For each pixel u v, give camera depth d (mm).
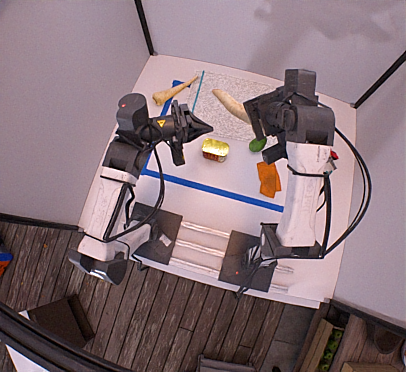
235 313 1596
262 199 896
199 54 1020
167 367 1497
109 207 426
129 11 756
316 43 752
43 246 1732
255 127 524
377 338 842
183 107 481
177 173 927
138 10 801
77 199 844
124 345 1541
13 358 902
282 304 1601
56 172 680
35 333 132
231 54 965
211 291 1641
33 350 122
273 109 457
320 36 714
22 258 1705
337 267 823
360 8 542
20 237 1751
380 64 708
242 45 893
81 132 757
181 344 1544
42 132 568
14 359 903
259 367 1481
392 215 601
